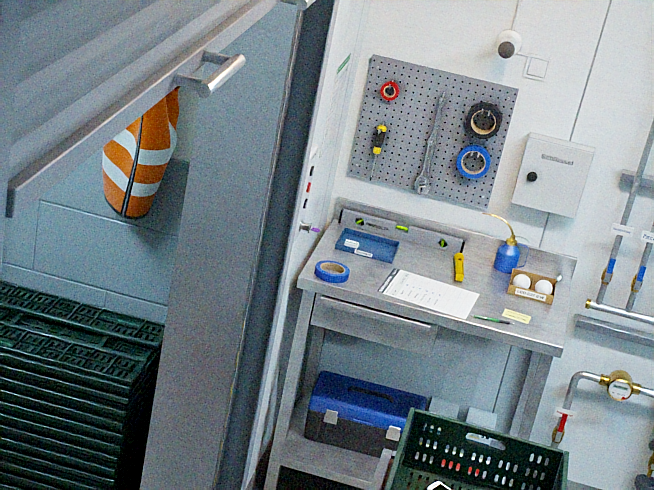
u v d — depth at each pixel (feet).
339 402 14.597
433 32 13.966
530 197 14.185
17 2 4.161
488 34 13.843
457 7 13.807
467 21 13.840
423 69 14.072
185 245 11.083
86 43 5.037
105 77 5.327
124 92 5.581
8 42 4.171
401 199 14.786
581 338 14.948
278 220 11.064
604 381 14.775
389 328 13.527
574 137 14.063
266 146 10.563
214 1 6.692
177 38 6.209
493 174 14.350
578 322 14.720
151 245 13.114
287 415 14.218
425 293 13.607
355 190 14.871
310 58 10.447
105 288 13.430
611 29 13.542
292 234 10.979
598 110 13.893
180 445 11.889
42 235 13.353
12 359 12.216
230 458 12.115
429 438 10.539
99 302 13.511
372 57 14.149
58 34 4.669
